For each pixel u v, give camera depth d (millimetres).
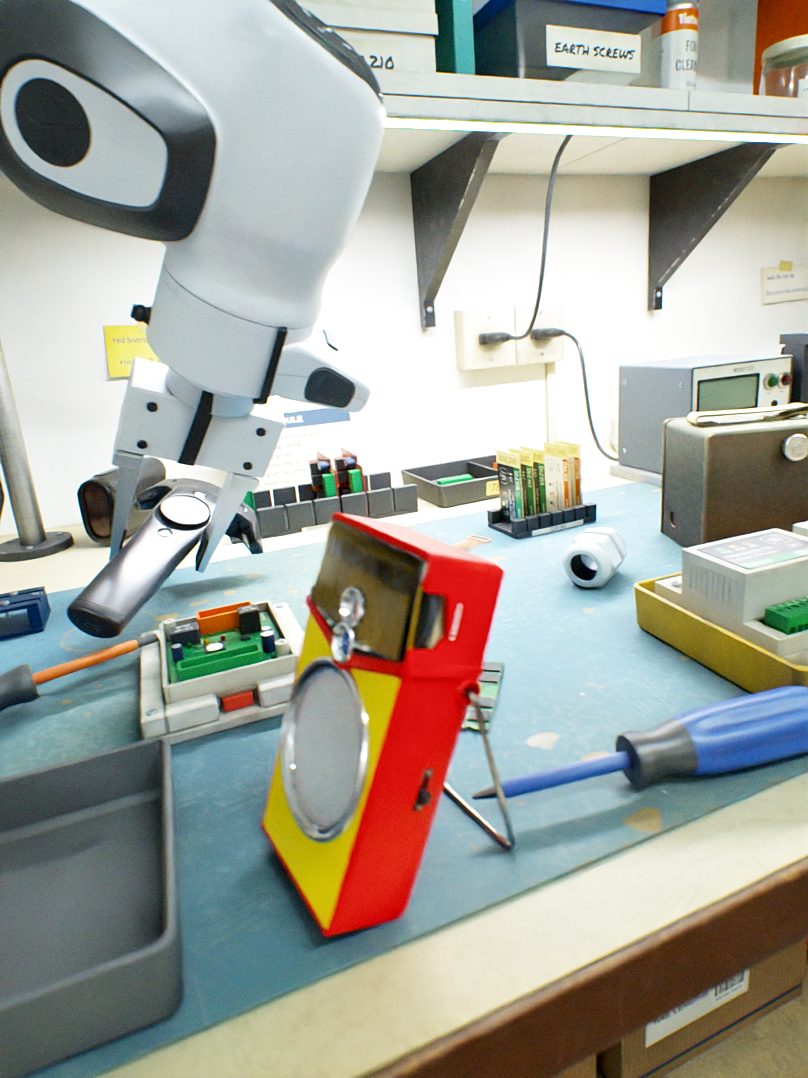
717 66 1011
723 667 352
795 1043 816
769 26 945
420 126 606
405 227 882
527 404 1013
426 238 850
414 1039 189
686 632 374
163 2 278
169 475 837
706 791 274
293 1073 182
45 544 688
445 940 218
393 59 620
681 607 377
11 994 205
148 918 229
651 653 388
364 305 884
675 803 268
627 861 244
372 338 898
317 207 309
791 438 487
